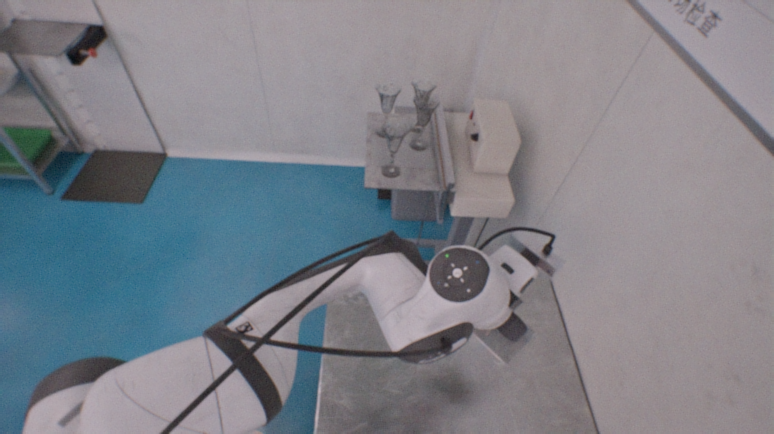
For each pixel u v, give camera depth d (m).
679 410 0.701
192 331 1.758
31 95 2.155
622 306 0.864
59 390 0.403
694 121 0.695
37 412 0.393
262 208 2.239
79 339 1.699
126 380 0.353
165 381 0.355
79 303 1.802
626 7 0.893
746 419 0.581
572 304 1.065
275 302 0.452
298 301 0.466
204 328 1.771
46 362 1.630
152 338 1.725
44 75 2.063
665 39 0.762
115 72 2.025
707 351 0.650
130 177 2.299
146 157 2.412
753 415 0.571
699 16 0.687
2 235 2.001
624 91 0.888
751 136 0.592
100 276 1.896
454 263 0.462
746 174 0.597
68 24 1.795
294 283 0.483
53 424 0.380
